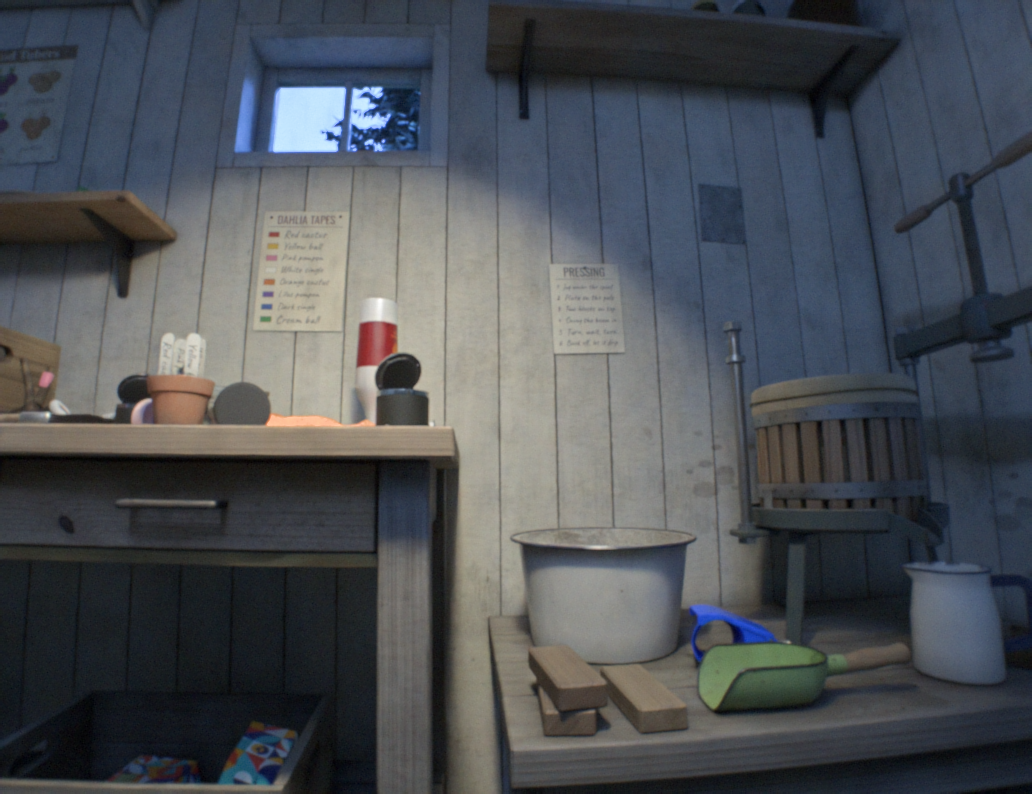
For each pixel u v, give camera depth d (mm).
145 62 1327
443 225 1287
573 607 832
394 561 592
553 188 1319
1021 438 948
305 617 1127
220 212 1265
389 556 593
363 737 1092
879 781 609
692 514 1206
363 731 1094
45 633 1087
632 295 1283
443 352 1236
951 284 1107
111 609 1105
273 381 1205
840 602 1144
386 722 563
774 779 605
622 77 1376
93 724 888
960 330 877
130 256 1230
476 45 1377
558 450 1214
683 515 1205
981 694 624
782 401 949
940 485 1135
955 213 1090
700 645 895
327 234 1265
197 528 595
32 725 756
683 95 1385
